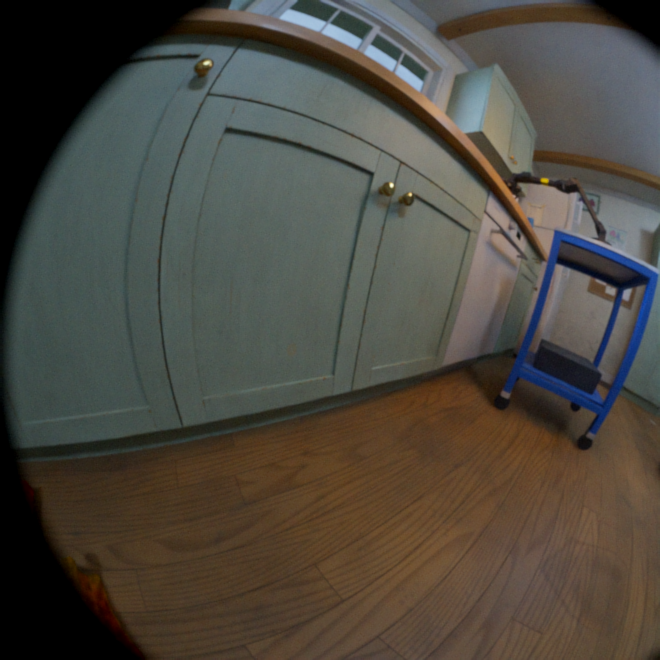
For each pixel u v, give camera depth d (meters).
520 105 0.894
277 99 0.181
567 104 0.742
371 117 0.306
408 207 0.498
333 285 0.461
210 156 0.175
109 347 0.163
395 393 0.879
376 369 0.658
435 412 0.815
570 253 0.834
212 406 0.349
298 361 0.475
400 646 0.145
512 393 1.131
